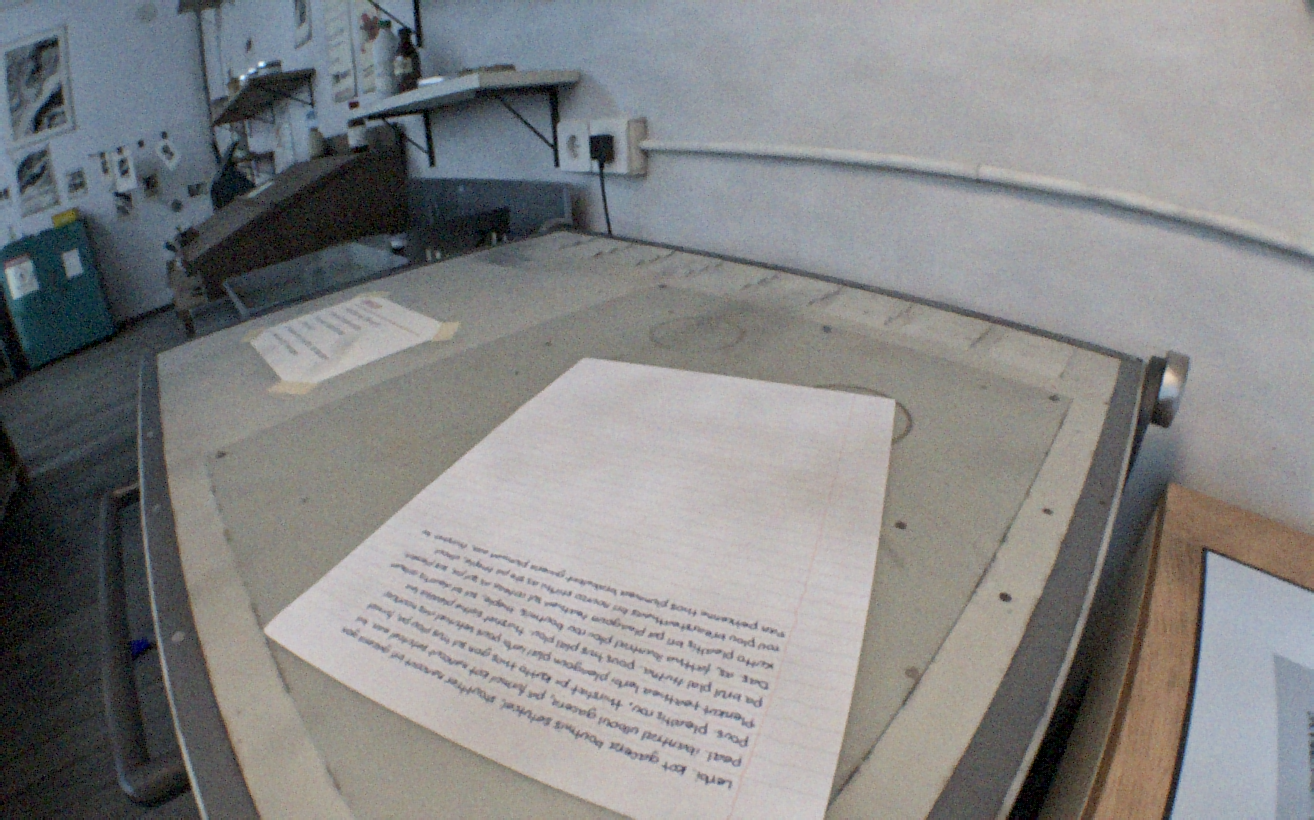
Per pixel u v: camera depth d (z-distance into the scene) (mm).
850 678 181
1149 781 234
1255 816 193
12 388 3018
